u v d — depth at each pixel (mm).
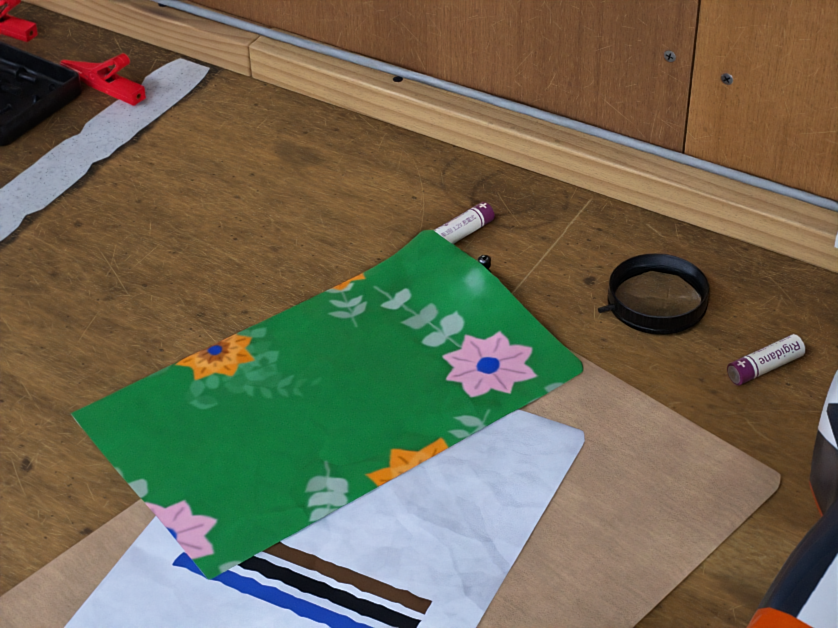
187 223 1075
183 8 1215
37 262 1047
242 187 1103
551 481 889
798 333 980
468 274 999
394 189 1098
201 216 1080
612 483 890
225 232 1066
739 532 863
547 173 1102
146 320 1002
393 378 952
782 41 980
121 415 938
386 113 1150
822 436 837
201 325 997
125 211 1086
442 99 1127
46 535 872
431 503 880
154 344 985
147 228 1071
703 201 1044
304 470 899
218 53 1207
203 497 884
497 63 1111
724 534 860
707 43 1010
